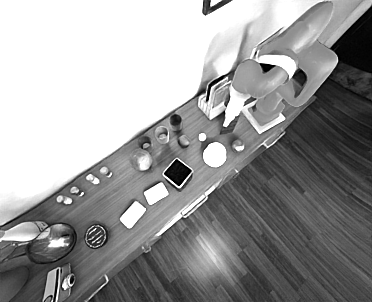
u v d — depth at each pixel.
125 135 0.983
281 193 1.820
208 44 0.869
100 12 0.492
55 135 0.688
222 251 1.648
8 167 0.672
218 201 1.799
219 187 1.708
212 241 1.678
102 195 0.934
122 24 0.547
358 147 1.981
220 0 0.697
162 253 1.647
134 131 1.008
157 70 0.785
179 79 0.926
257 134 1.044
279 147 1.988
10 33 0.443
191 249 1.656
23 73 0.491
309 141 2.010
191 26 0.722
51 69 0.516
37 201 0.909
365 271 1.613
